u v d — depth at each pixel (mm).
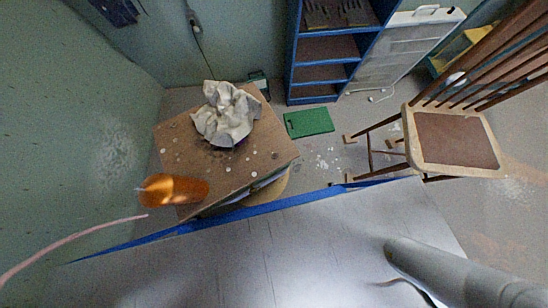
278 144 396
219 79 1246
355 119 1140
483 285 169
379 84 1209
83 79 729
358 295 291
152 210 954
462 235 860
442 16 726
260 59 1094
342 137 1091
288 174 965
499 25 351
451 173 510
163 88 1278
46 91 604
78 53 718
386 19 618
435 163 521
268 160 381
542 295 139
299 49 837
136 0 715
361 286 296
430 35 796
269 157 384
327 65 1004
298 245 323
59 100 639
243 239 329
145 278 310
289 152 387
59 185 616
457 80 485
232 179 367
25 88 552
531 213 889
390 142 1028
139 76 1049
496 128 1083
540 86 1197
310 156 1049
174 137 411
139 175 979
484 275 175
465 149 536
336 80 958
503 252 827
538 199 914
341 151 1054
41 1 613
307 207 348
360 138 1085
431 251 240
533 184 944
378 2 652
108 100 833
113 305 296
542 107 1131
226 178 368
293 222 338
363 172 1000
